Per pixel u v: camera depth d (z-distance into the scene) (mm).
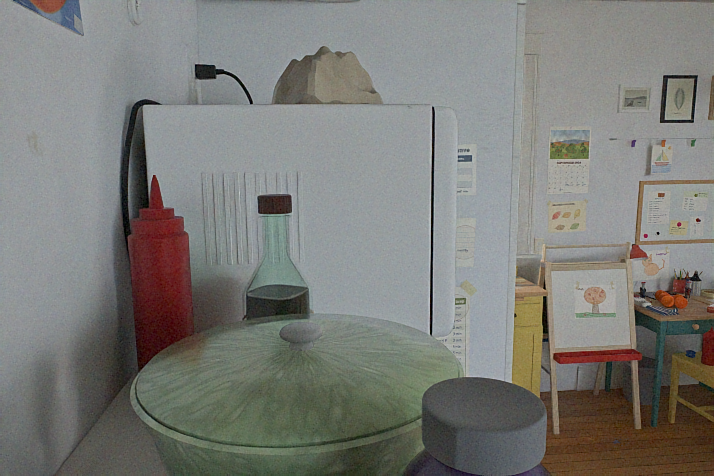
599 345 3354
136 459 397
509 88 1042
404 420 259
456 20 1012
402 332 375
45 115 383
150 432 273
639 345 3913
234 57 984
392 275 583
